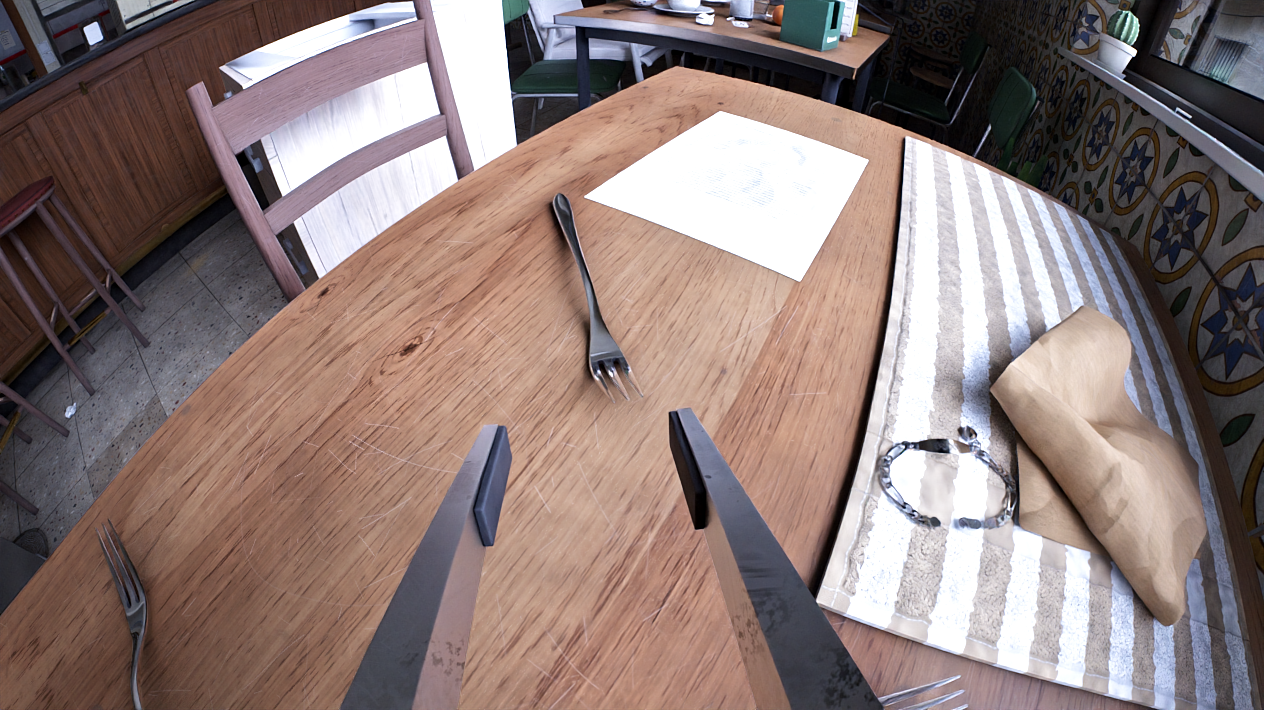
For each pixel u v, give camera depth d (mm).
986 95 1583
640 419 219
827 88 787
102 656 107
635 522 186
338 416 216
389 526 180
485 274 288
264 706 118
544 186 361
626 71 2934
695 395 228
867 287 285
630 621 158
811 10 716
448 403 224
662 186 360
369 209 834
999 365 235
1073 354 202
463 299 273
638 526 185
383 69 561
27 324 978
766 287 282
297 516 178
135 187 1312
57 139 890
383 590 161
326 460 199
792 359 244
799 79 3019
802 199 354
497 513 93
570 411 222
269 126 459
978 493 182
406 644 51
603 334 249
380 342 250
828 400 226
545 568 172
